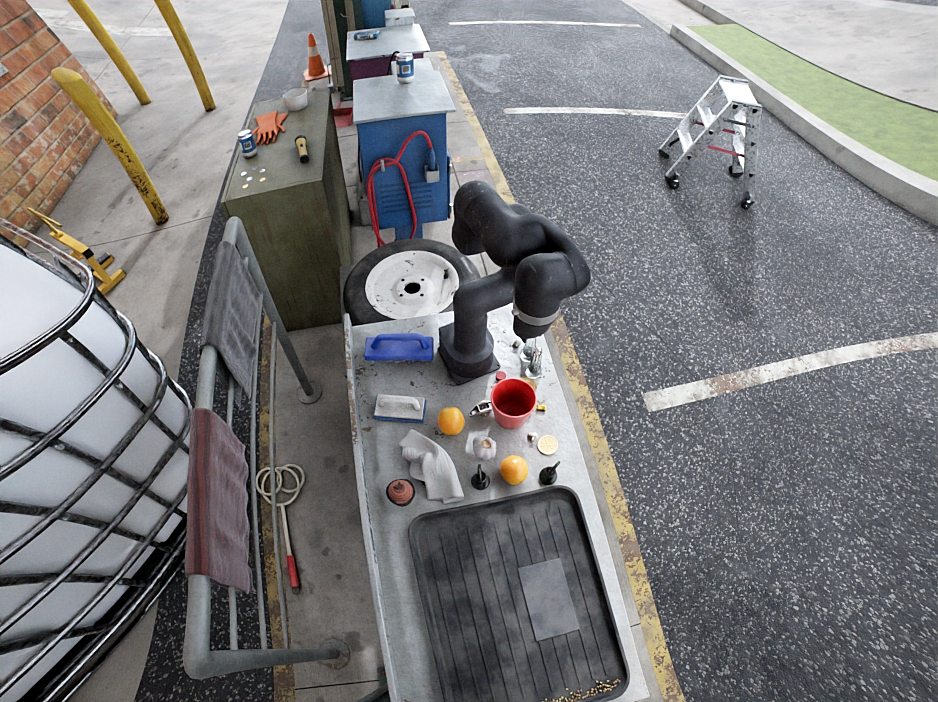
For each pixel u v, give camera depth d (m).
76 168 3.324
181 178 3.221
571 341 2.329
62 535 1.146
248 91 4.091
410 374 1.289
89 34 5.068
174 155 3.441
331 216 1.879
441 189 1.762
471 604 0.953
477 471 1.140
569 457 1.159
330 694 1.433
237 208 1.680
